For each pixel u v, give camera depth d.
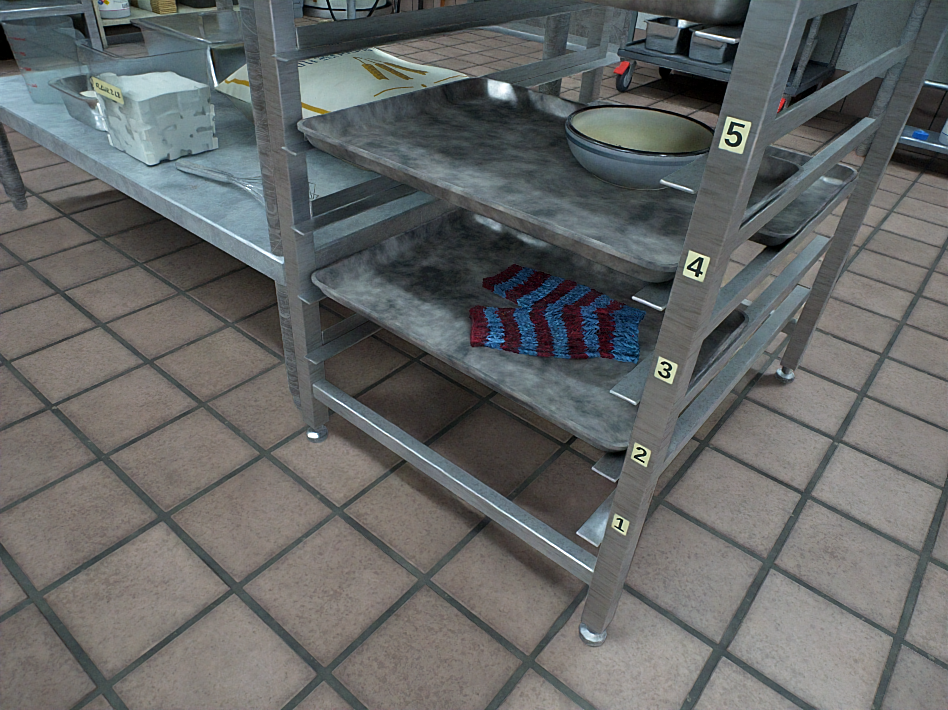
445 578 0.834
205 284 1.354
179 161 1.086
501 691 0.726
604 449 0.642
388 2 3.871
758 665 0.767
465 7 0.864
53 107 1.313
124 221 1.548
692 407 0.865
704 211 0.462
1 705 0.681
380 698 0.710
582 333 0.798
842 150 0.797
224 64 1.414
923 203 1.952
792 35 0.389
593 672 0.748
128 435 0.998
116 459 0.959
